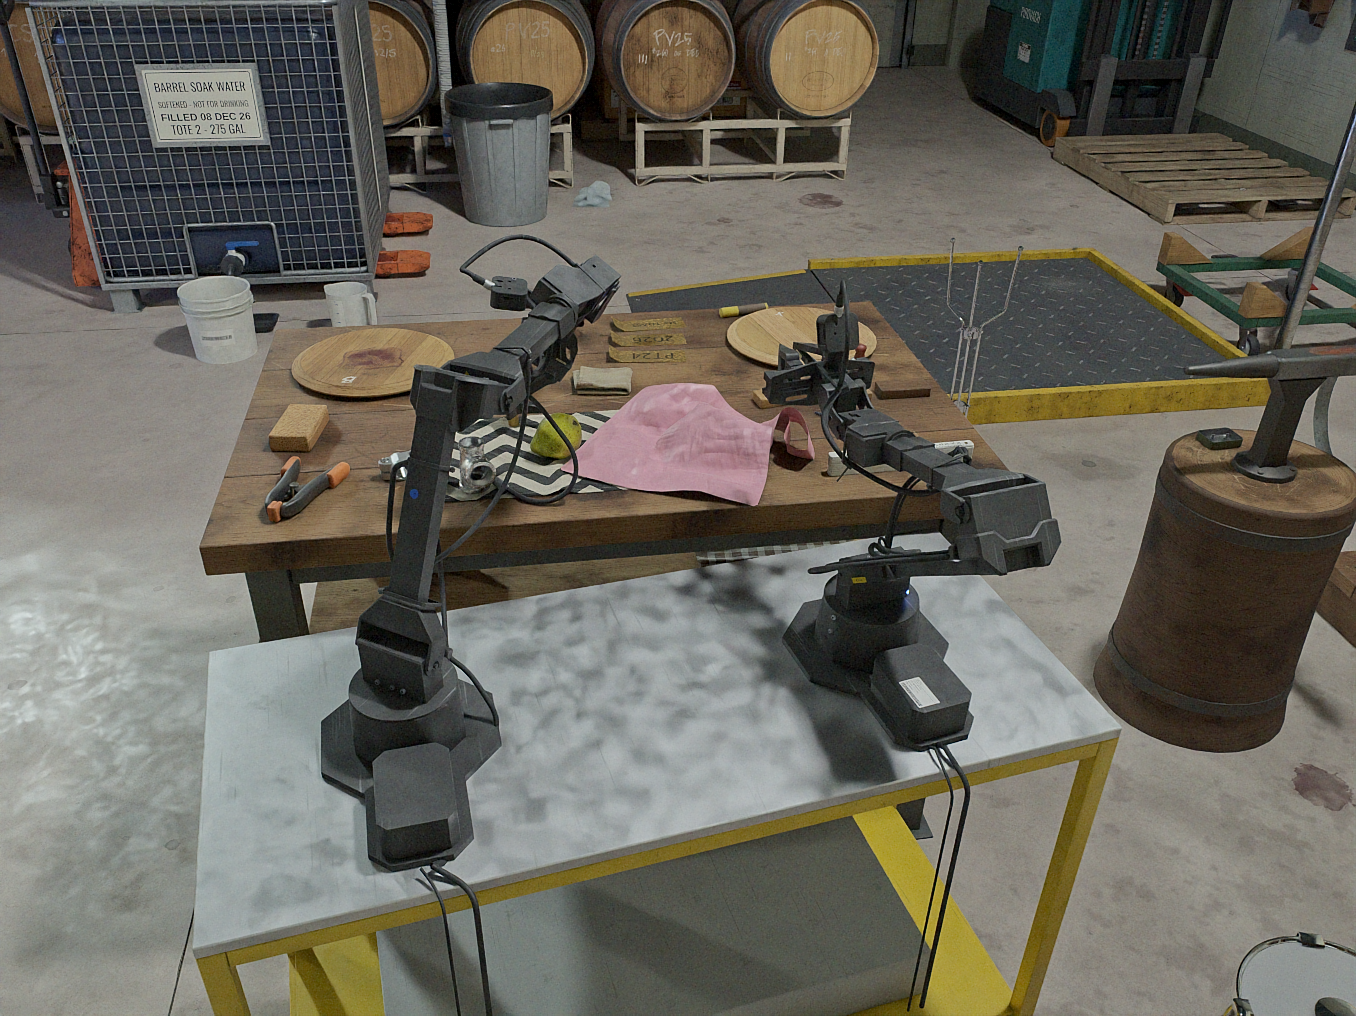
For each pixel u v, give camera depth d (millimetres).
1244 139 6431
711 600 1553
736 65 6060
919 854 1908
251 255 4209
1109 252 5031
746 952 1622
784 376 1430
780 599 1557
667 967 1599
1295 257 4460
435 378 1217
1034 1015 1818
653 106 5562
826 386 1398
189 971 1861
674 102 5566
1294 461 2220
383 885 1134
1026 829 2152
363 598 2116
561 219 5303
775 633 1493
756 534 1719
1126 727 2399
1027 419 3603
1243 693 2274
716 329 2182
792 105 5643
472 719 1329
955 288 4406
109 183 3993
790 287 4412
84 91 3828
